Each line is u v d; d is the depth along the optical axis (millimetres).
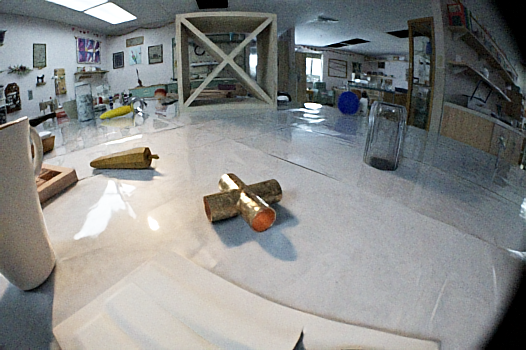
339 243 152
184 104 801
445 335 51
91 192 232
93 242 151
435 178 241
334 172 275
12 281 73
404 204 189
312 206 204
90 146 428
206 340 83
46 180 237
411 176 254
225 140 419
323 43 6278
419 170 272
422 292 89
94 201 212
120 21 3147
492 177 217
